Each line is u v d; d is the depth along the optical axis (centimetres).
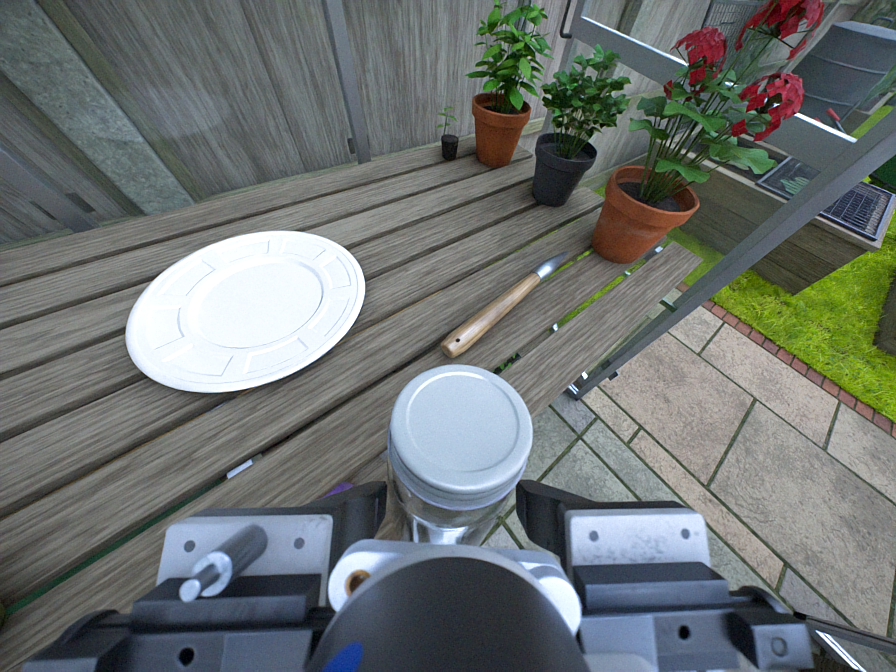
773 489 109.4
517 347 38.1
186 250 41.2
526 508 13.2
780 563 95.8
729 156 35.7
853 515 107.3
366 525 12.2
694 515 8.4
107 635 6.2
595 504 9.0
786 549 98.3
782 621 6.8
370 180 56.9
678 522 8.3
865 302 179.5
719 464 112.8
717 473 110.5
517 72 50.8
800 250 162.6
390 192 55.2
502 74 51.4
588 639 6.3
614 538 8.1
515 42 51.6
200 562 6.3
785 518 104.0
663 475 107.8
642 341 80.4
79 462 25.7
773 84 28.0
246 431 28.7
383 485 14.3
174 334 32.2
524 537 91.9
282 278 39.2
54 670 5.6
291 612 6.6
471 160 66.1
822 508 107.4
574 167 49.9
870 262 208.3
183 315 33.7
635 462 109.3
